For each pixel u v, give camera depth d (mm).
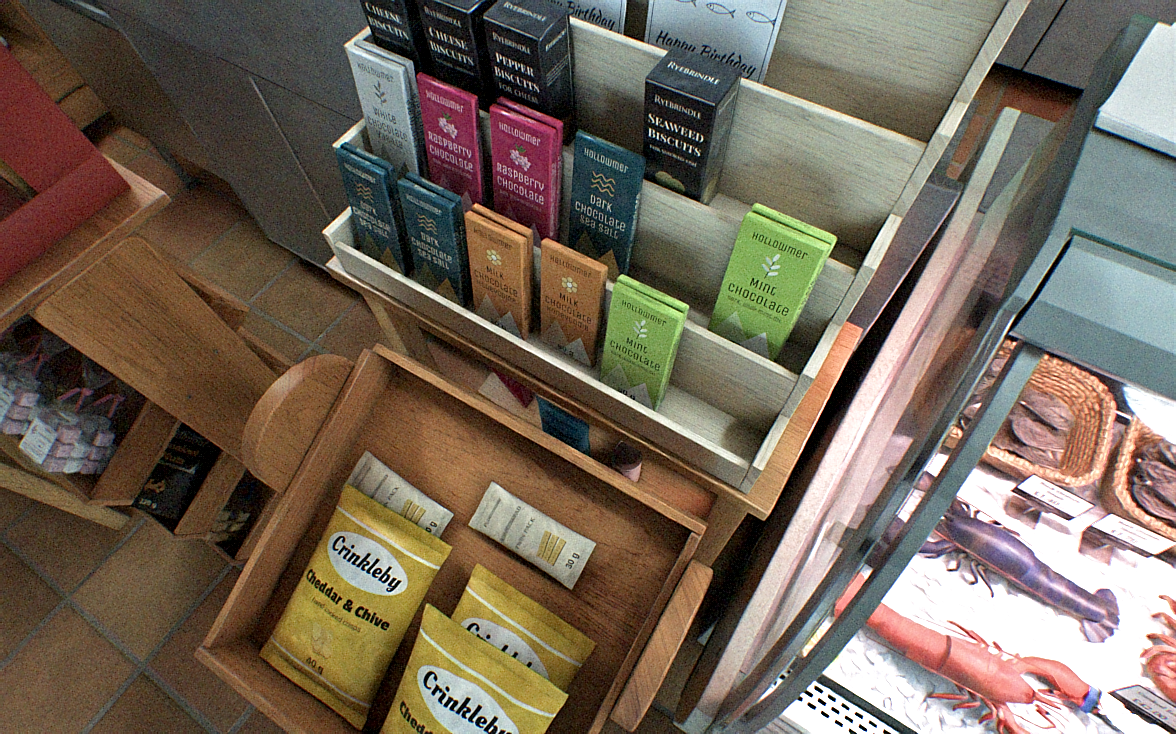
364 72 657
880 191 528
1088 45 2154
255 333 2004
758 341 609
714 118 500
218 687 1511
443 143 665
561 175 631
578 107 646
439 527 655
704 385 679
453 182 699
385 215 726
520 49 555
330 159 1316
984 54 446
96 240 739
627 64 571
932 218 643
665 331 596
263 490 1377
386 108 677
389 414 701
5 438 1622
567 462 647
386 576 624
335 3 904
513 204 669
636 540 619
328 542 650
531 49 548
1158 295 501
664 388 681
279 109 1268
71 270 728
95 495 932
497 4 559
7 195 775
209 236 2208
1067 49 2195
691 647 1524
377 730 648
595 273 613
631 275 689
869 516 611
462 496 667
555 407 1184
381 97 669
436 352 1950
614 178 584
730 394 663
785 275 540
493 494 647
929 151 478
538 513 630
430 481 678
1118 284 509
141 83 1673
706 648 1144
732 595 1200
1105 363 525
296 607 639
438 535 655
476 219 642
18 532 1711
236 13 1071
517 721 508
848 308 562
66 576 1650
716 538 882
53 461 903
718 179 603
